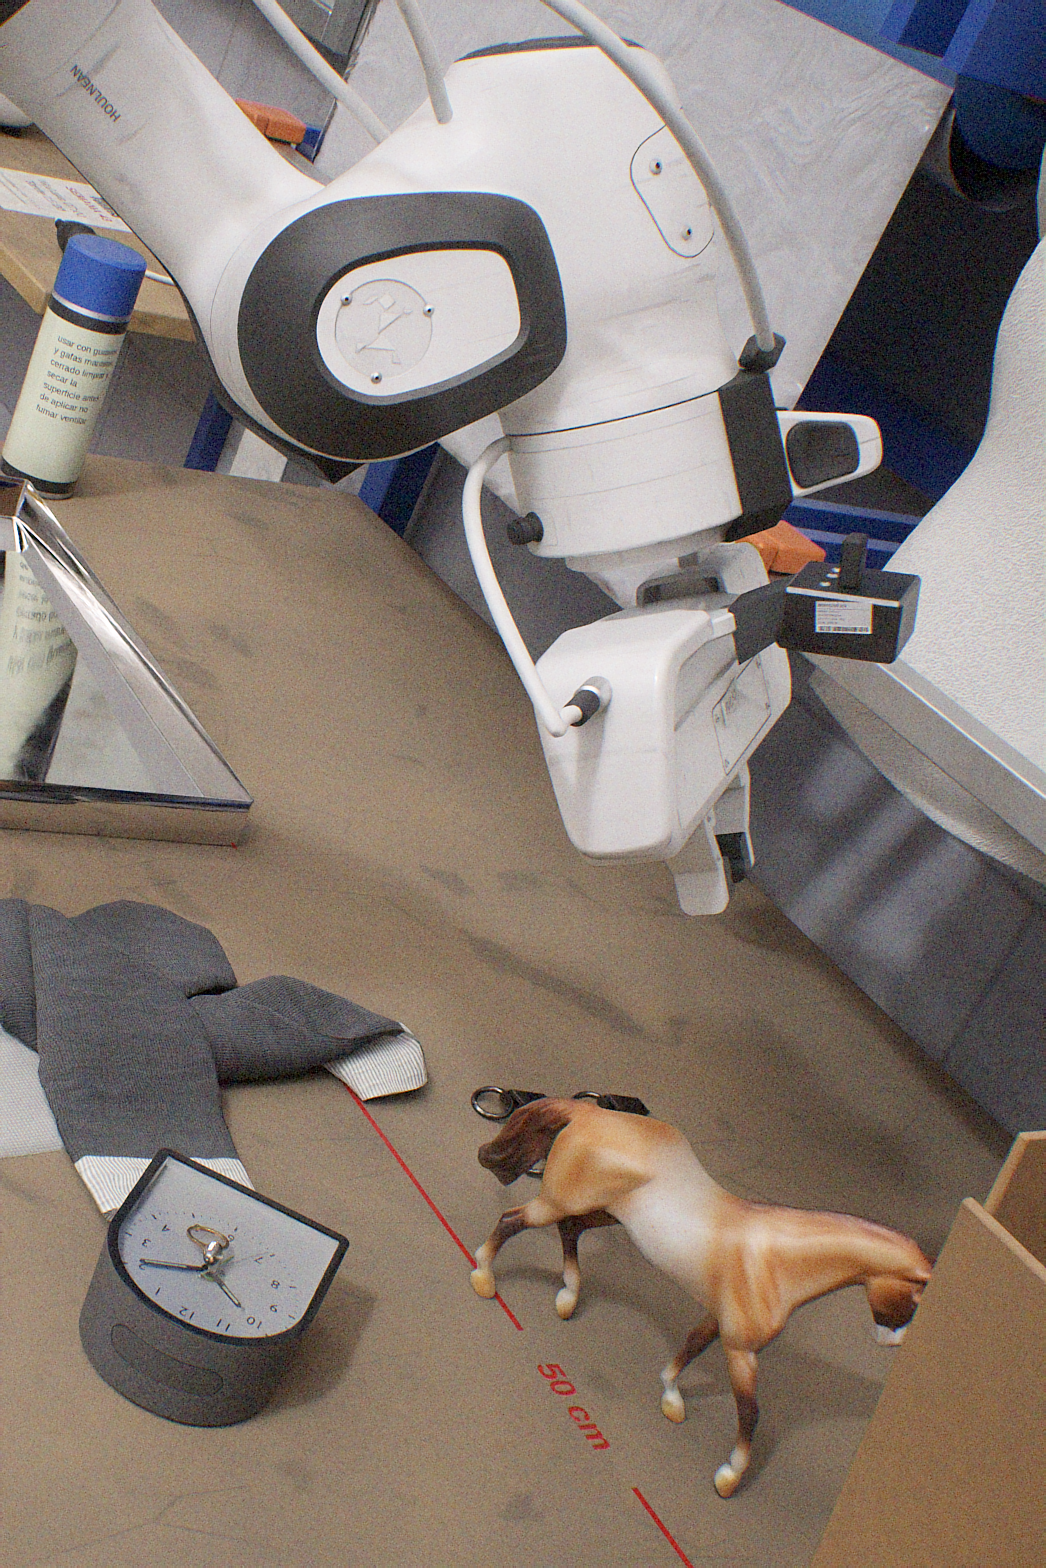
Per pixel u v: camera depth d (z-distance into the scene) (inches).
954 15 46.96
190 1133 45.34
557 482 32.27
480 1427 41.19
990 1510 22.18
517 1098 50.47
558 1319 44.71
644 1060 54.62
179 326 88.62
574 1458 41.33
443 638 73.99
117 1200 42.58
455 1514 39.05
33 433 71.82
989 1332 21.72
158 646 65.95
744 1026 57.82
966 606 46.56
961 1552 22.67
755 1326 40.45
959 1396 22.26
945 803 46.12
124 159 34.38
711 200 28.66
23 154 102.01
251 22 96.13
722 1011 58.12
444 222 30.40
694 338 31.71
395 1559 37.66
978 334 62.89
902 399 63.06
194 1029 46.64
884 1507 23.58
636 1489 41.15
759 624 32.84
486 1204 47.26
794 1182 52.11
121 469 77.52
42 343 70.95
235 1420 39.00
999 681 46.01
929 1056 59.82
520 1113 44.22
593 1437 41.98
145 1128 44.95
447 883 59.15
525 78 30.66
